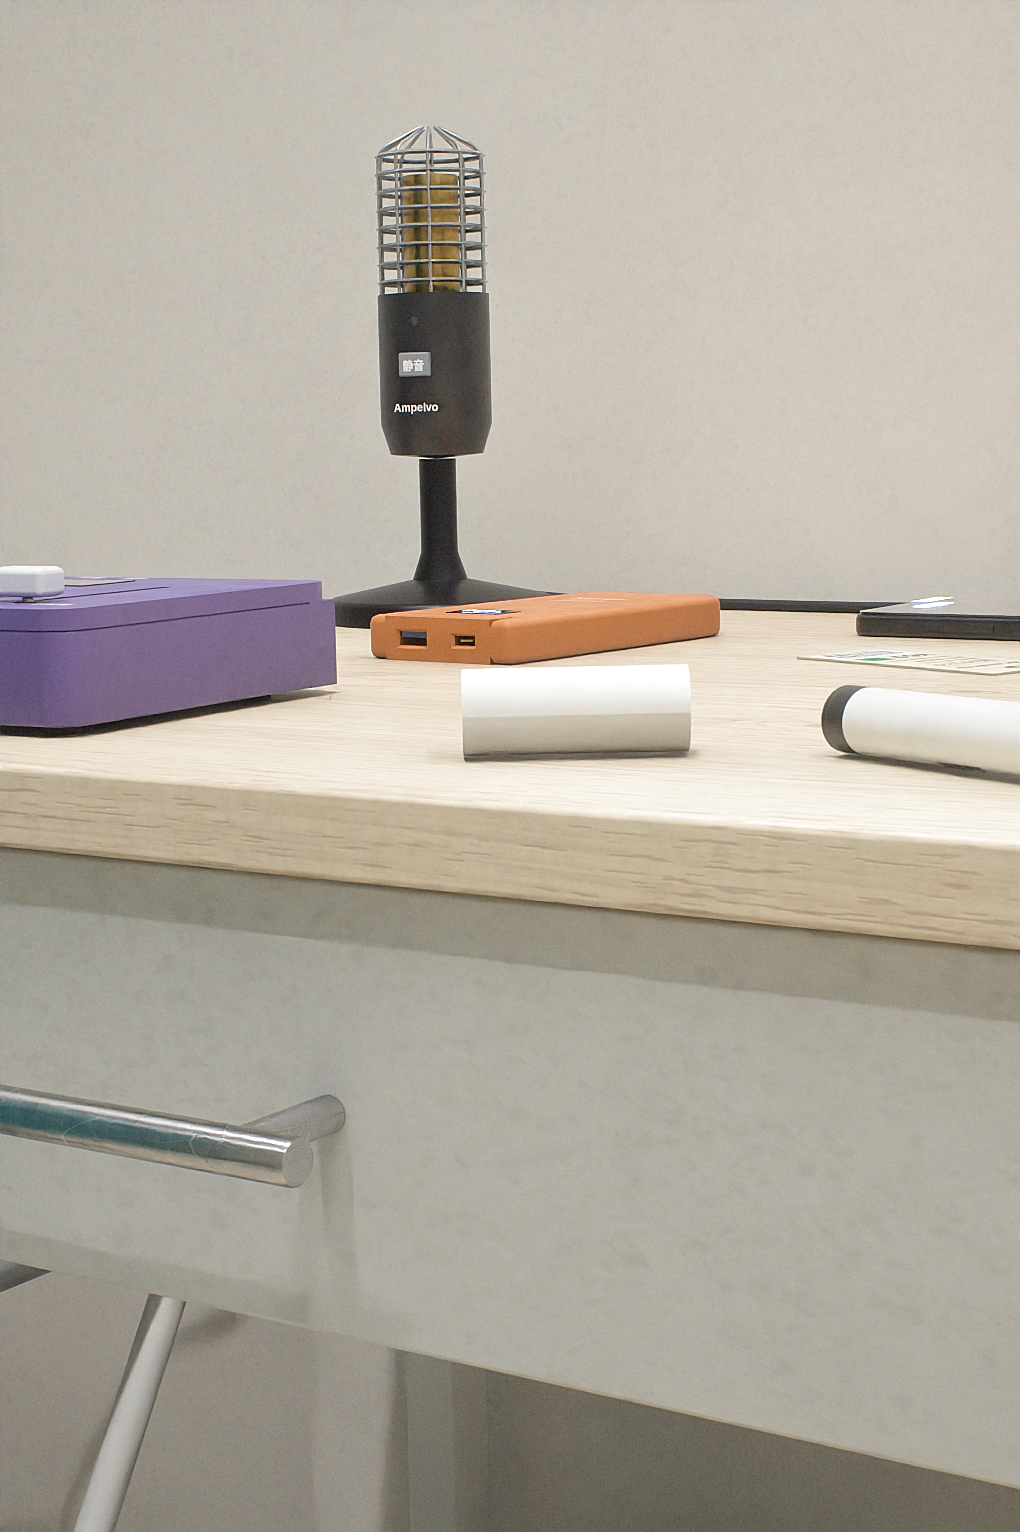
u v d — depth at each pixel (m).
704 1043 0.564
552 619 0.911
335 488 1.312
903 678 0.823
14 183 1.410
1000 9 1.085
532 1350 0.600
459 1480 1.253
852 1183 0.547
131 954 0.656
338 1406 1.386
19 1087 0.634
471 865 0.577
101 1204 0.673
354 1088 0.621
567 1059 0.585
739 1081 0.560
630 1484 1.284
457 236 1.088
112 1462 1.235
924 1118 0.536
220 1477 1.441
